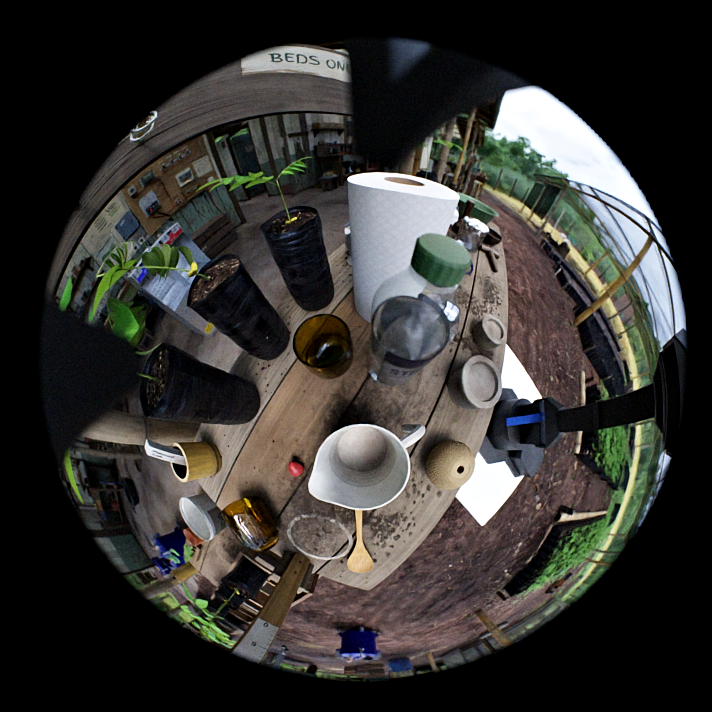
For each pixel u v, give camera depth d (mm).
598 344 839
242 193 2273
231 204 1337
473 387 224
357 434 240
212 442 225
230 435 234
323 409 257
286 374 282
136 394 774
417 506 197
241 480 204
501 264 412
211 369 165
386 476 174
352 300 331
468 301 335
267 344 237
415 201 97
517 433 241
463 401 231
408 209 105
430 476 186
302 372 278
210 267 145
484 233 331
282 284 1159
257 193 2525
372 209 116
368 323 311
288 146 1139
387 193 95
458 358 287
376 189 95
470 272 367
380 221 125
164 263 76
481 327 274
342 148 1664
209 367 164
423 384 271
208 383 144
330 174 1797
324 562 148
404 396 264
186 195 624
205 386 138
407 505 199
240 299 154
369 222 131
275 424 246
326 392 267
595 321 1073
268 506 191
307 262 207
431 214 108
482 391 221
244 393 215
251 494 196
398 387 269
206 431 231
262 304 196
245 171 1726
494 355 290
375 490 154
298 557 143
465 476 163
